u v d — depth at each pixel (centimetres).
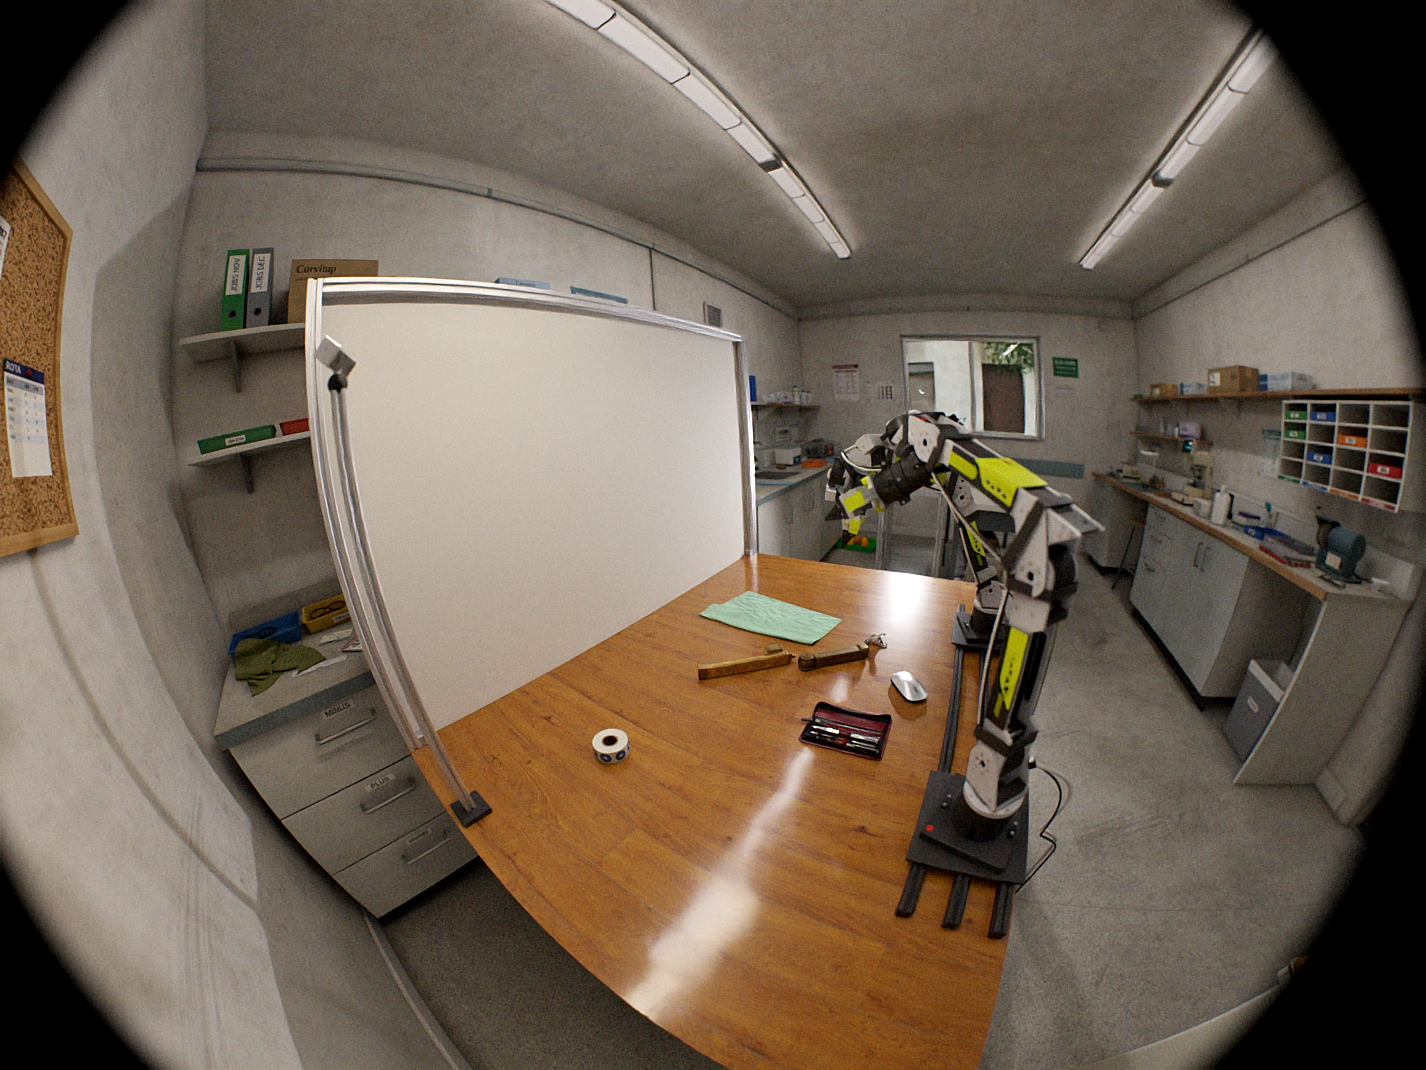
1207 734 58.9
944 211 163.3
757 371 343.3
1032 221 140.3
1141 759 73.8
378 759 68.1
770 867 41.6
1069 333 243.9
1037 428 302.4
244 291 53.4
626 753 66.5
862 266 279.0
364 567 39.1
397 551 64.1
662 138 123.8
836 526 371.5
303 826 47.8
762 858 43.4
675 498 130.9
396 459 62.4
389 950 50.3
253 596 78.5
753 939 30.9
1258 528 58.3
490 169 122.1
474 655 78.7
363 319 51.9
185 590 48.9
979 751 36.9
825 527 338.1
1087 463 264.8
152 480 38.2
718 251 262.6
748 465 164.4
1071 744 101.4
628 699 84.2
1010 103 61.9
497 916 74.9
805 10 49.4
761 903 36.1
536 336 83.4
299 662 64.7
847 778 55.6
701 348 134.5
